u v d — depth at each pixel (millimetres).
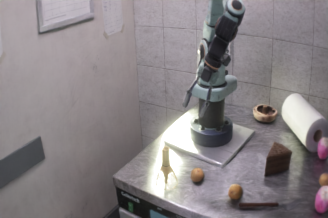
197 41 1420
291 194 782
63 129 1262
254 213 737
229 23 657
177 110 1615
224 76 1002
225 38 671
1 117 954
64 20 1157
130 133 1725
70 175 1332
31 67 1057
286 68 1204
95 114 1440
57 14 1123
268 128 1156
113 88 1534
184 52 1480
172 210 817
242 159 976
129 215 953
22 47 1001
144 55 1629
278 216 711
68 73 1244
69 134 1299
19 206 1061
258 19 1212
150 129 1771
